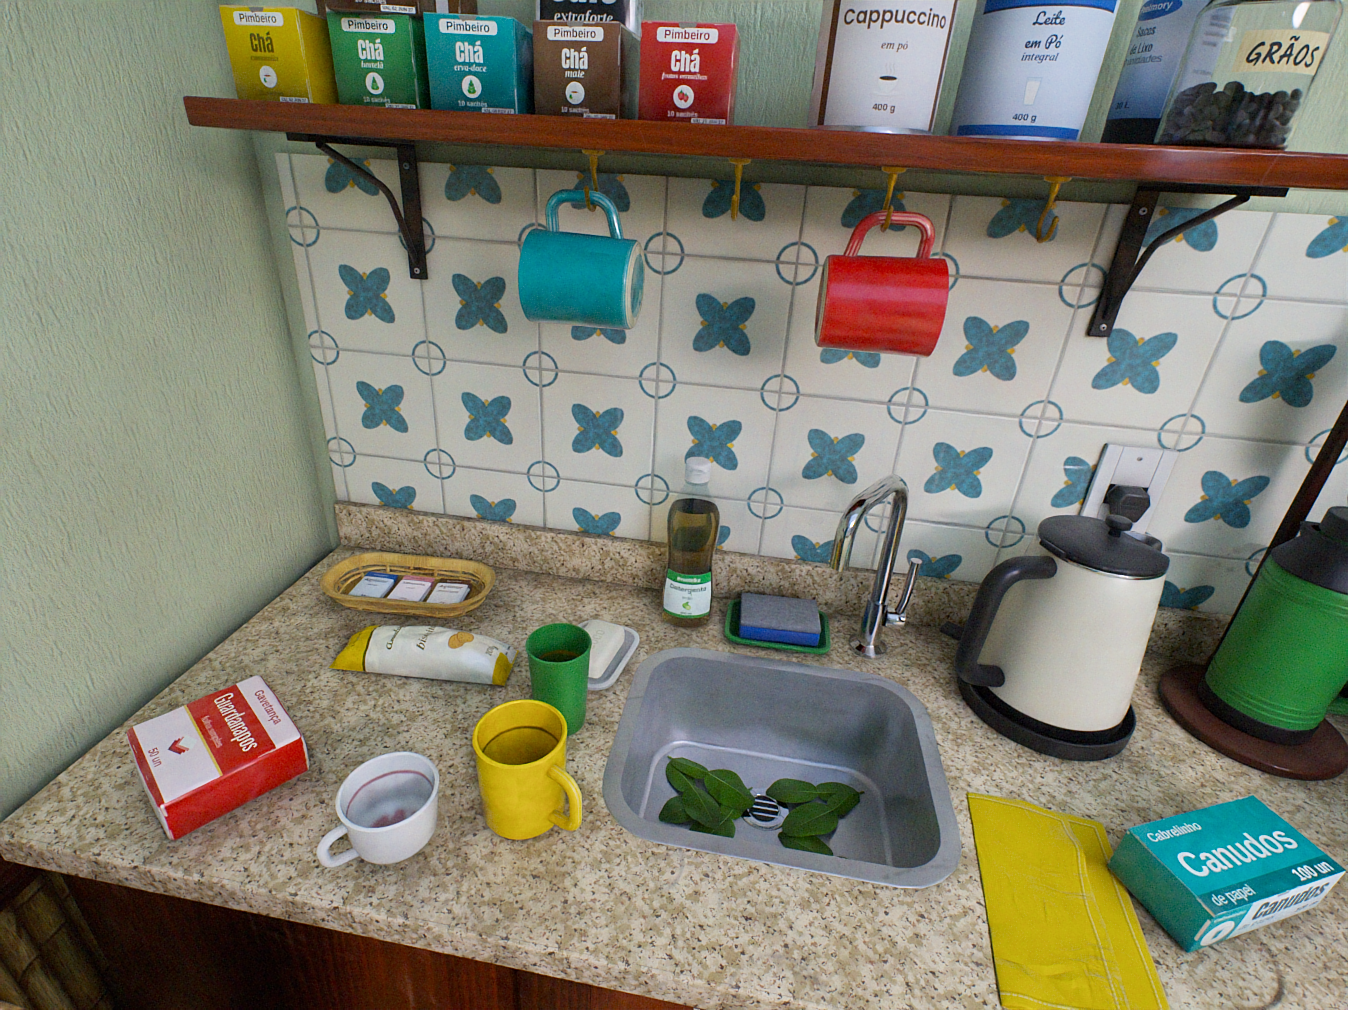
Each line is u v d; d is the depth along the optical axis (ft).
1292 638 2.229
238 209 2.570
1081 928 1.777
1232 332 2.316
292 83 1.847
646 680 2.550
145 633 2.388
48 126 1.889
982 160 1.575
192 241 2.387
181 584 2.516
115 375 2.164
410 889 1.775
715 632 2.847
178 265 2.343
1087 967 1.689
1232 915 1.691
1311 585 2.163
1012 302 2.386
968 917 1.792
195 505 2.536
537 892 1.787
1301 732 2.326
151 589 2.391
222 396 2.601
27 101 1.829
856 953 1.692
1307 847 1.858
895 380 2.569
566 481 2.990
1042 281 2.342
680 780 2.664
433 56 1.761
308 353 2.958
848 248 1.776
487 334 2.755
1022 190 2.261
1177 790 2.218
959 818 2.071
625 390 2.763
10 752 1.988
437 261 2.658
